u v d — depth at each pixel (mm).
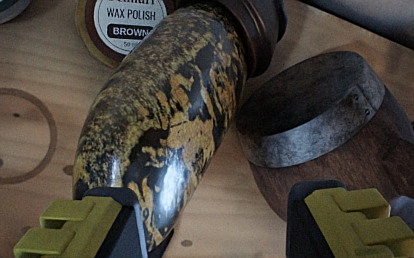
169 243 351
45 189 304
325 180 91
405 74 440
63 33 296
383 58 424
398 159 254
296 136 260
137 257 92
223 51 244
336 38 395
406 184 252
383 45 422
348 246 71
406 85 443
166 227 230
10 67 284
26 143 295
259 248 389
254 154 291
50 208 87
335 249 72
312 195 88
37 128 297
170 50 223
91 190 93
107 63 288
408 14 391
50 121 300
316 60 328
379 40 419
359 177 260
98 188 93
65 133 305
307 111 266
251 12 260
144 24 295
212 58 235
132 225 88
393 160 254
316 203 85
